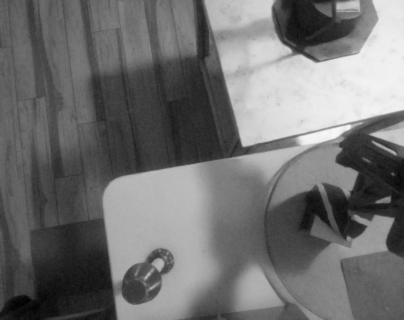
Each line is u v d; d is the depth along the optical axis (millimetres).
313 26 619
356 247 508
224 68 644
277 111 632
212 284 498
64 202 1245
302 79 642
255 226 511
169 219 512
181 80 1320
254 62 646
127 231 509
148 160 1271
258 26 658
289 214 514
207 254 505
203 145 1281
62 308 1188
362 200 371
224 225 511
